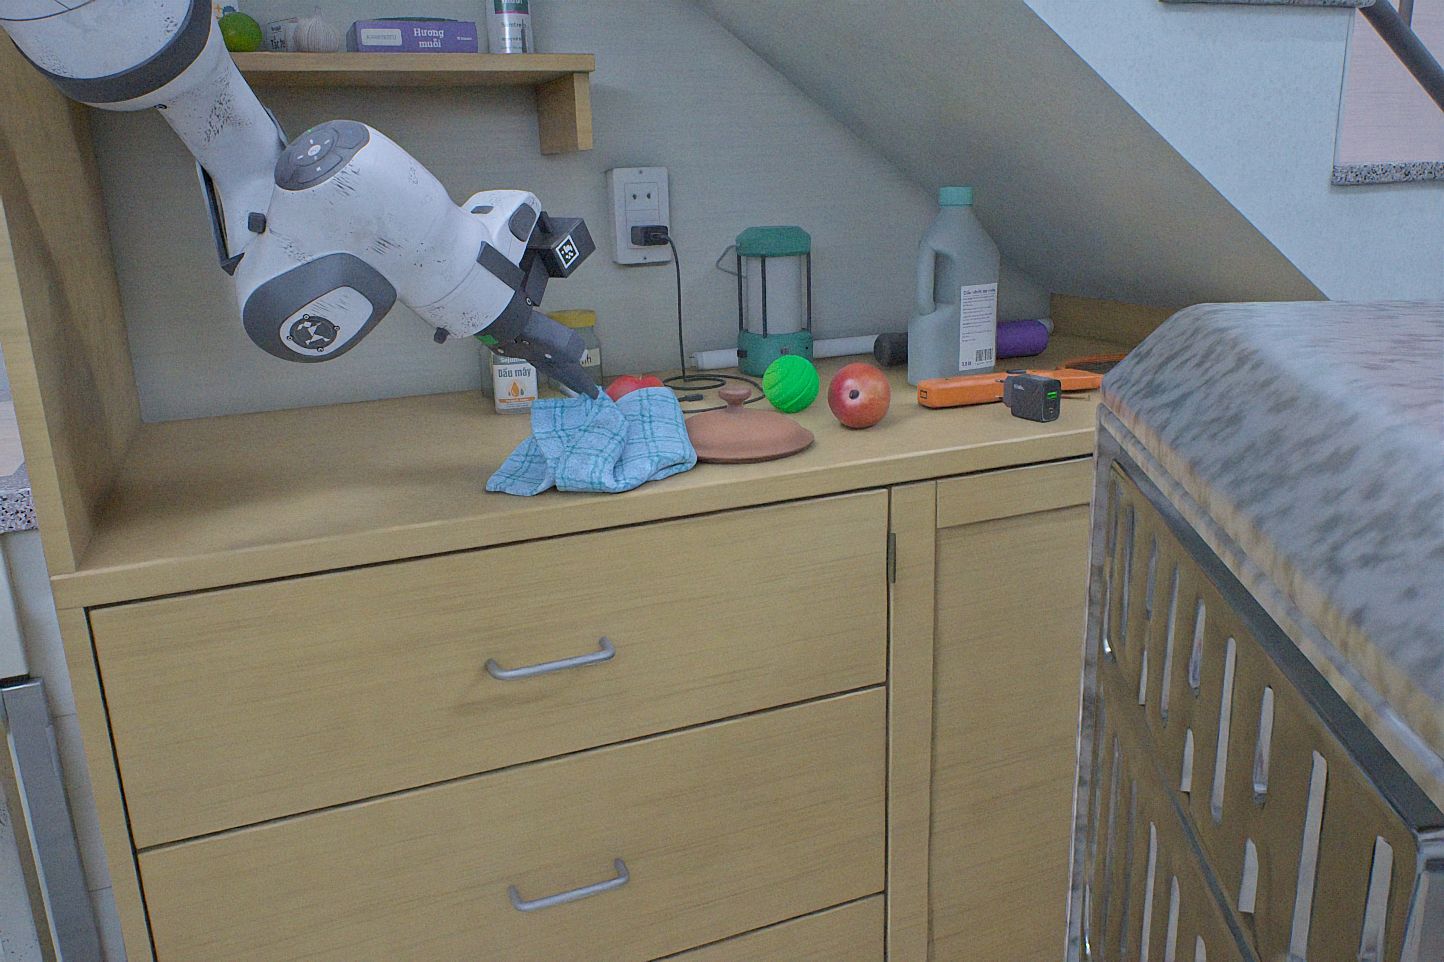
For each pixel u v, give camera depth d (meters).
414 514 0.935
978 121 1.323
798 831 1.136
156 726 0.874
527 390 1.310
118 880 0.889
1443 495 0.500
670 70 1.479
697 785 1.077
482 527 0.931
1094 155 1.238
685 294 1.560
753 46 1.497
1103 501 1.072
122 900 0.894
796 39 1.393
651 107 1.481
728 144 1.533
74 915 1.137
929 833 1.211
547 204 1.459
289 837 0.936
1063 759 1.260
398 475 1.061
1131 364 0.989
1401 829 0.456
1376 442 0.577
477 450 1.147
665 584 1.013
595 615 0.994
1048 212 1.473
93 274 1.112
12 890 0.917
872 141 1.589
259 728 0.905
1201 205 1.208
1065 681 1.233
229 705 0.891
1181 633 0.782
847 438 1.143
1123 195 1.294
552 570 0.968
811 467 1.039
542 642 0.980
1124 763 0.957
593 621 0.994
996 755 1.221
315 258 0.780
